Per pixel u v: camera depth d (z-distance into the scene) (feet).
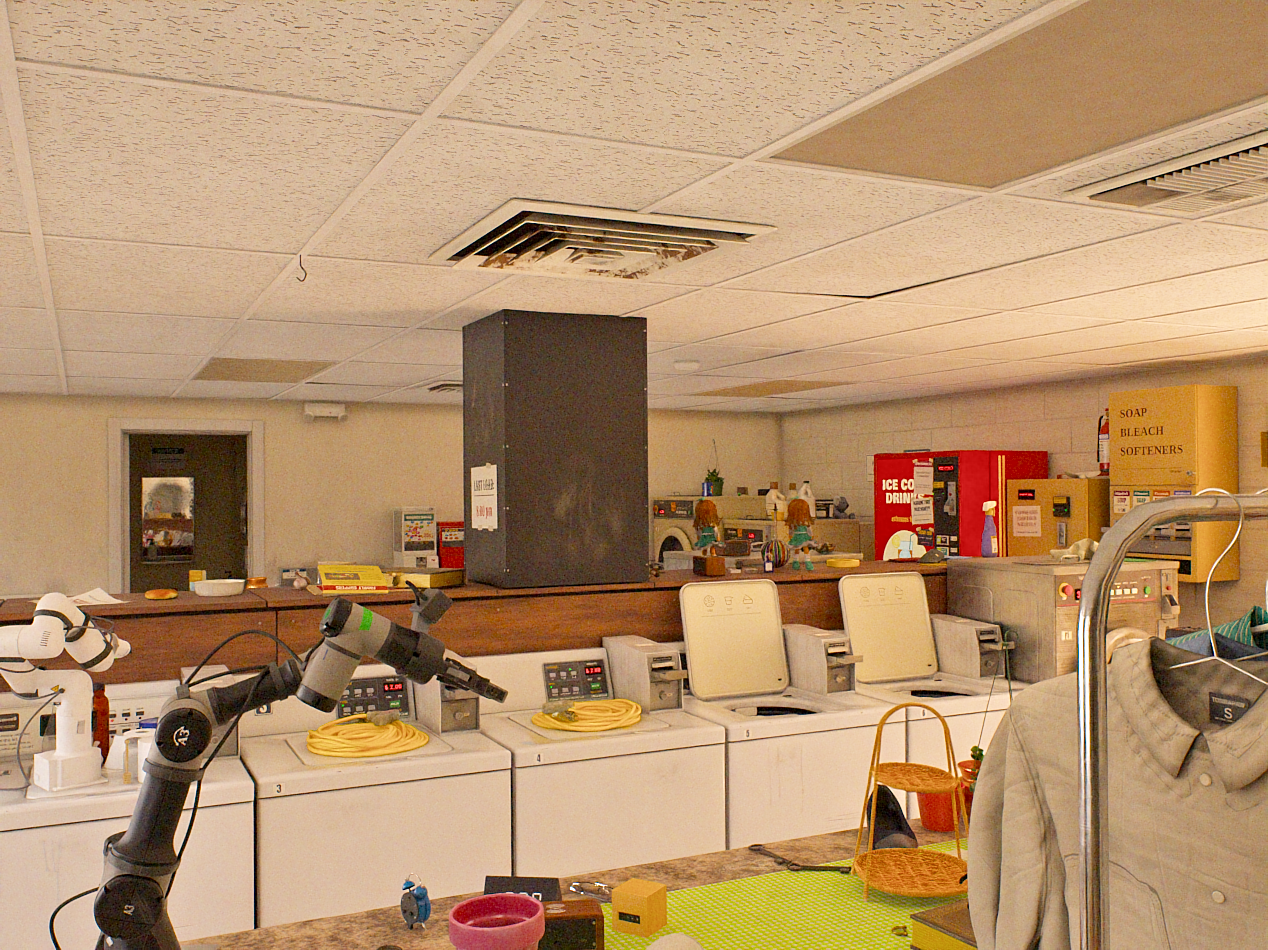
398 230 8.921
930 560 16.368
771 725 11.787
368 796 9.992
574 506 13.099
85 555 23.526
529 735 11.219
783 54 5.340
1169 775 3.145
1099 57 5.457
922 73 5.575
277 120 6.249
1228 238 9.471
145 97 5.867
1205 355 18.112
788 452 30.586
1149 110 6.238
